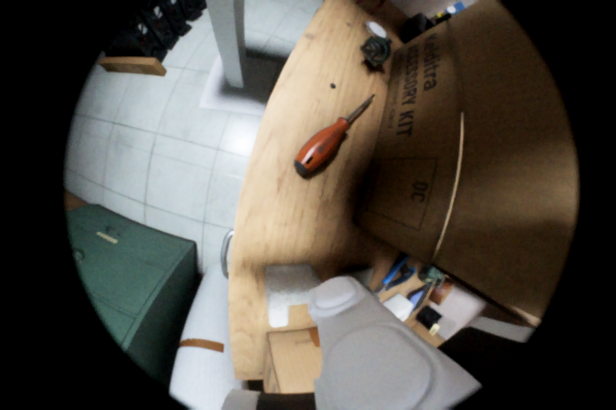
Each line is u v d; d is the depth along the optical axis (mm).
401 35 193
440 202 96
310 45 140
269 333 162
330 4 136
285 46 847
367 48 146
